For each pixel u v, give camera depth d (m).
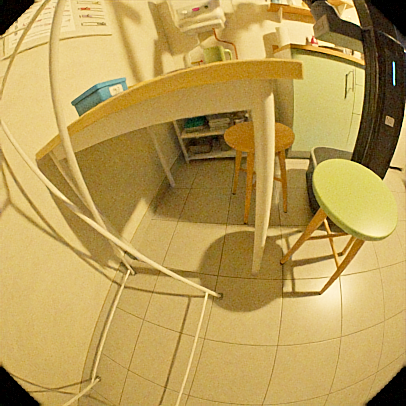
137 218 0.906
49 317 0.290
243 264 0.698
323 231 0.690
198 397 0.284
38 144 0.325
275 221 0.818
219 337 0.485
